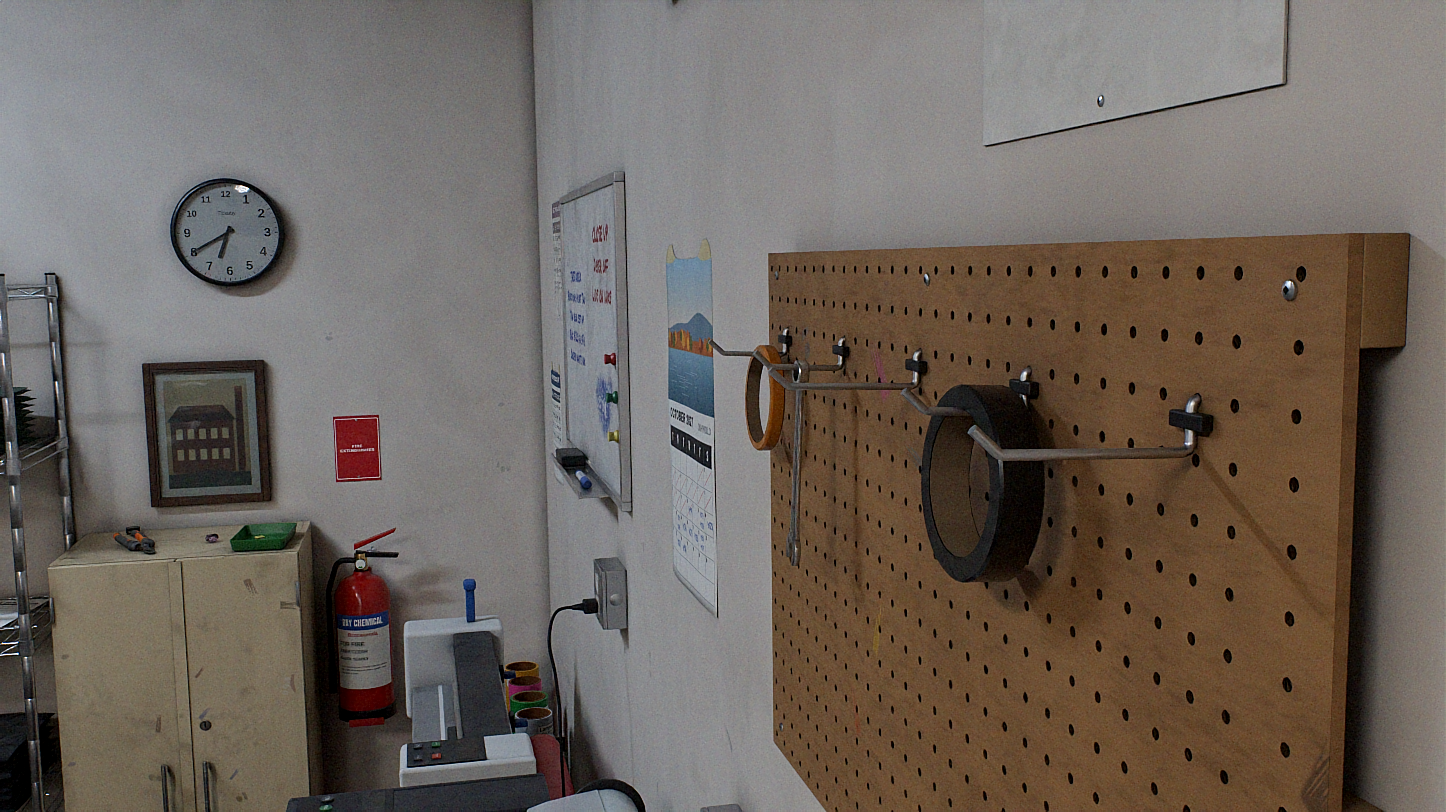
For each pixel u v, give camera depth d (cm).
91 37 330.9
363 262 351.2
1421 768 46.0
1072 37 67.5
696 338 161.0
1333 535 46.3
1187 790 55.9
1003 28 75.3
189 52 336.3
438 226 354.6
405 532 361.1
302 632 319.4
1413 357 45.6
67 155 332.5
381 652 347.7
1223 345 52.1
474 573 366.6
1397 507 46.6
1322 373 46.5
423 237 354.0
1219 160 56.0
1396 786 47.2
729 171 142.2
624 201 212.2
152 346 341.7
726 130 142.8
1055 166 70.3
